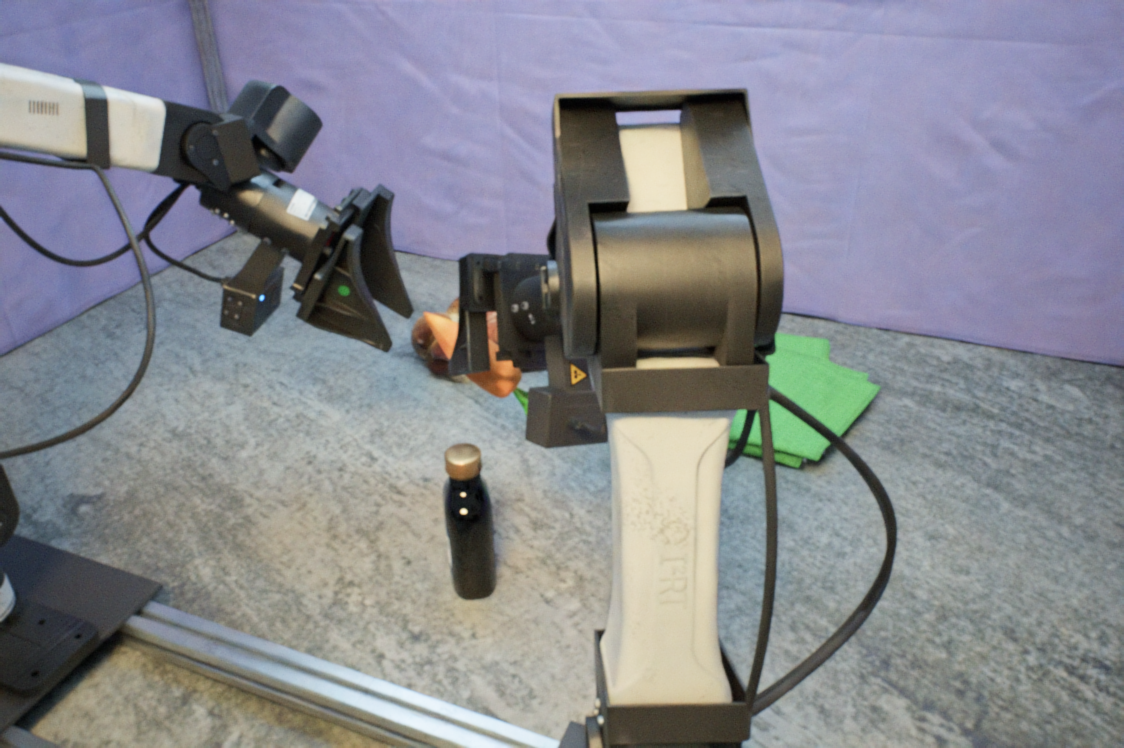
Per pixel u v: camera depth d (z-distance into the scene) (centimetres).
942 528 88.6
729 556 85.7
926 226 115.1
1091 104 101.9
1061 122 103.8
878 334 122.3
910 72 107.2
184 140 72.0
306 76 139.4
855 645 76.2
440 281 138.8
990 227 112.3
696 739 46.4
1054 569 83.5
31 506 93.8
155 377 115.7
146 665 75.6
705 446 41.4
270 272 83.8
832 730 69.1
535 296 75.6
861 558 85.2
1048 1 98.8
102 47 127.0
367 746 68.6
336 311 80.7
